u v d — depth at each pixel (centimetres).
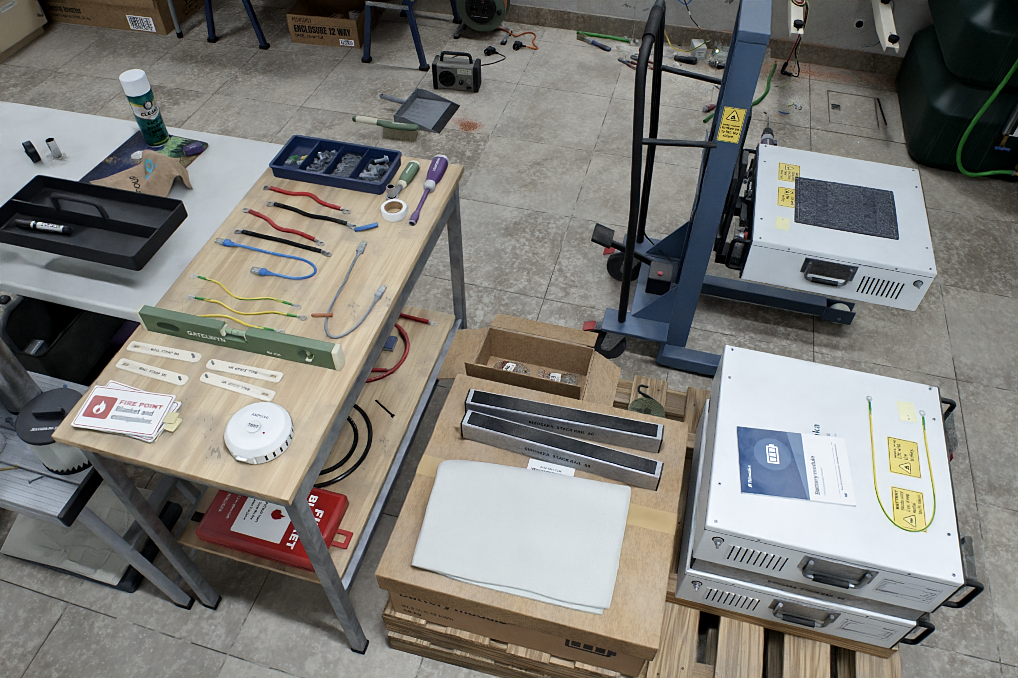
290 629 175.8
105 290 150.8
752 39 152.8
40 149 184.7
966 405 222.0
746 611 150.6
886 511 131.5
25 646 171.5
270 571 185.5
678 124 323.3
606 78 349.1
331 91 339.6
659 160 305.0
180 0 381.7
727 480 135.8
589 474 156.7
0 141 187.2
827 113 331.2
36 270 154.7
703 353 224.9
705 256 198.3
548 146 310.9
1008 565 187.3
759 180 198.2
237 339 130.9
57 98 336.2
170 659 170.5
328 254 149.7
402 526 148.2
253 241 152.2
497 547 142.8
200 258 148.6
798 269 184.7
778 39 357.8
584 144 312.1
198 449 118.4
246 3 349.9
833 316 240.8
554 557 142.4
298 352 129.0
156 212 153.7
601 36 375.4
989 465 207.7
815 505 132.3
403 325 199.6
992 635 175.2
